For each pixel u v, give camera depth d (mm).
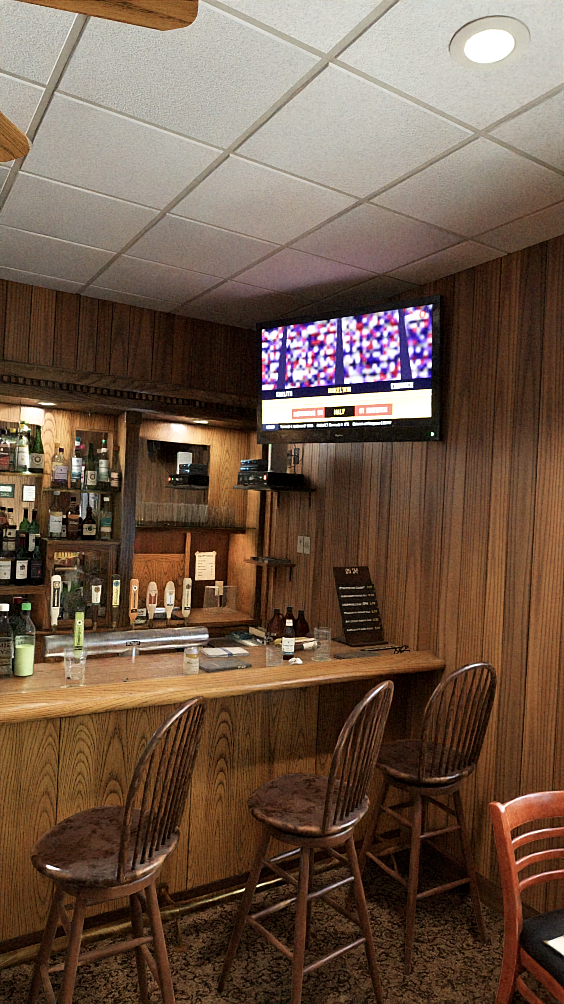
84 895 1890
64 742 2614
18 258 3498
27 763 2541
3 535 4074
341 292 3821
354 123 2113
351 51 1776
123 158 2405
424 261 3267
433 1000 2447
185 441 4871
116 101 2054
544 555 2883
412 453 3630
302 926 2194
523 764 2928
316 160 2355
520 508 3000
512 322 3080
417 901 3073
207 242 3161
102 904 2712
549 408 2891
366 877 3256
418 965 2635
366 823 3449
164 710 2834
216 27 1708
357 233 2974
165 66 1875
